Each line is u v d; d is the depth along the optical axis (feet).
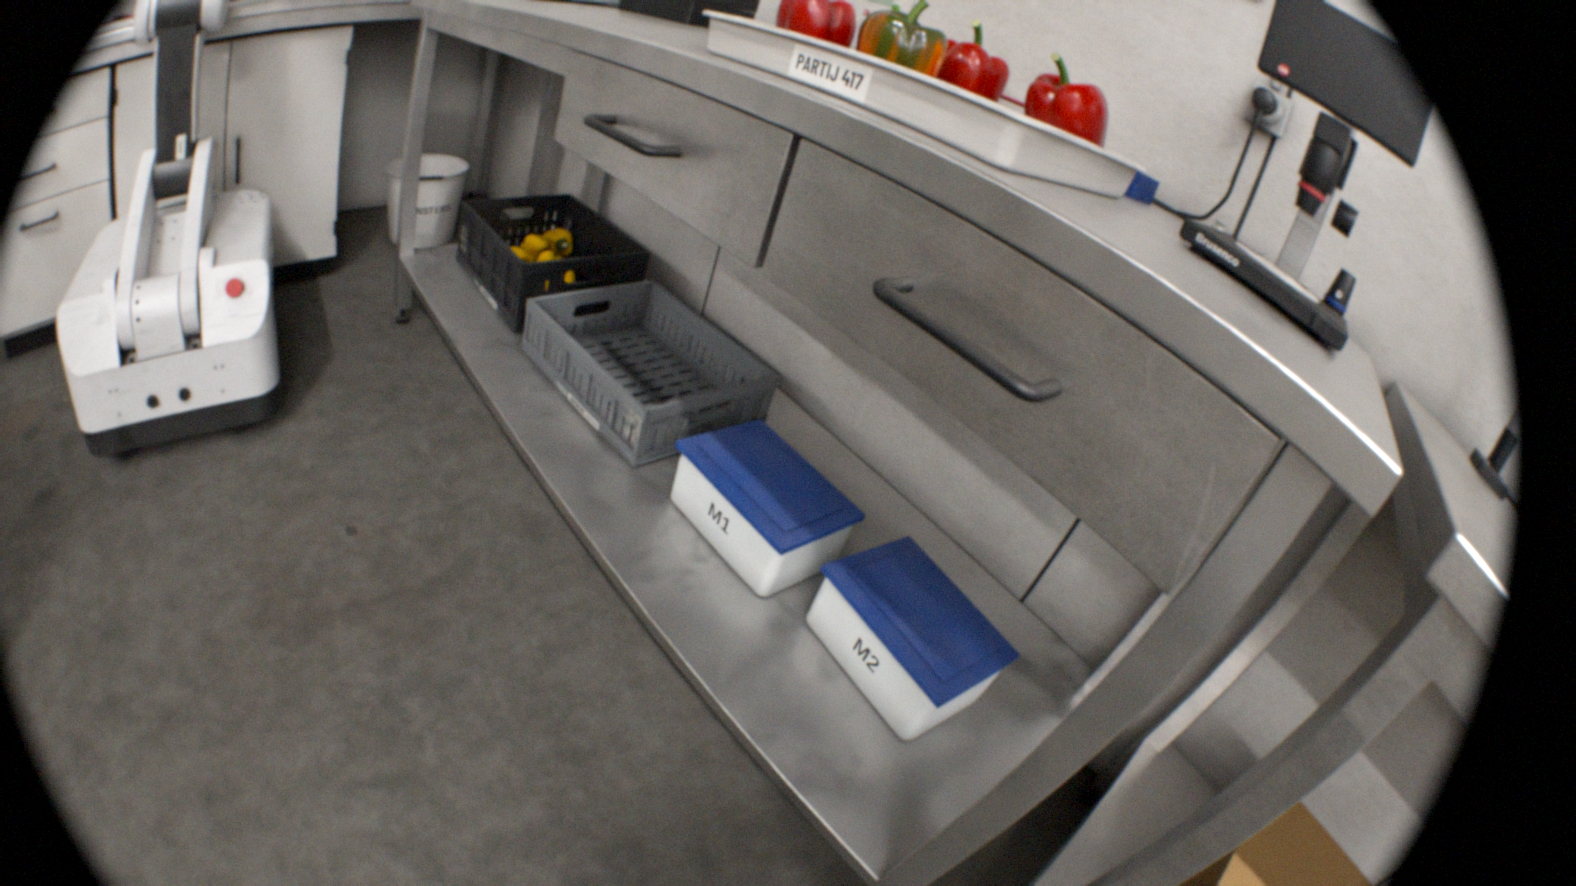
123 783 1.944
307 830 2.273
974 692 2.876
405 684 3.065
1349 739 0.926
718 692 2.808
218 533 3.318
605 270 4.719
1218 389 1.069
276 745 2.528
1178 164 2.561
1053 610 3.681
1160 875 1.329
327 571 3.422
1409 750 1.924
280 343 4.892
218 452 3.791
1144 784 2.795
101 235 3.326
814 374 4.736
